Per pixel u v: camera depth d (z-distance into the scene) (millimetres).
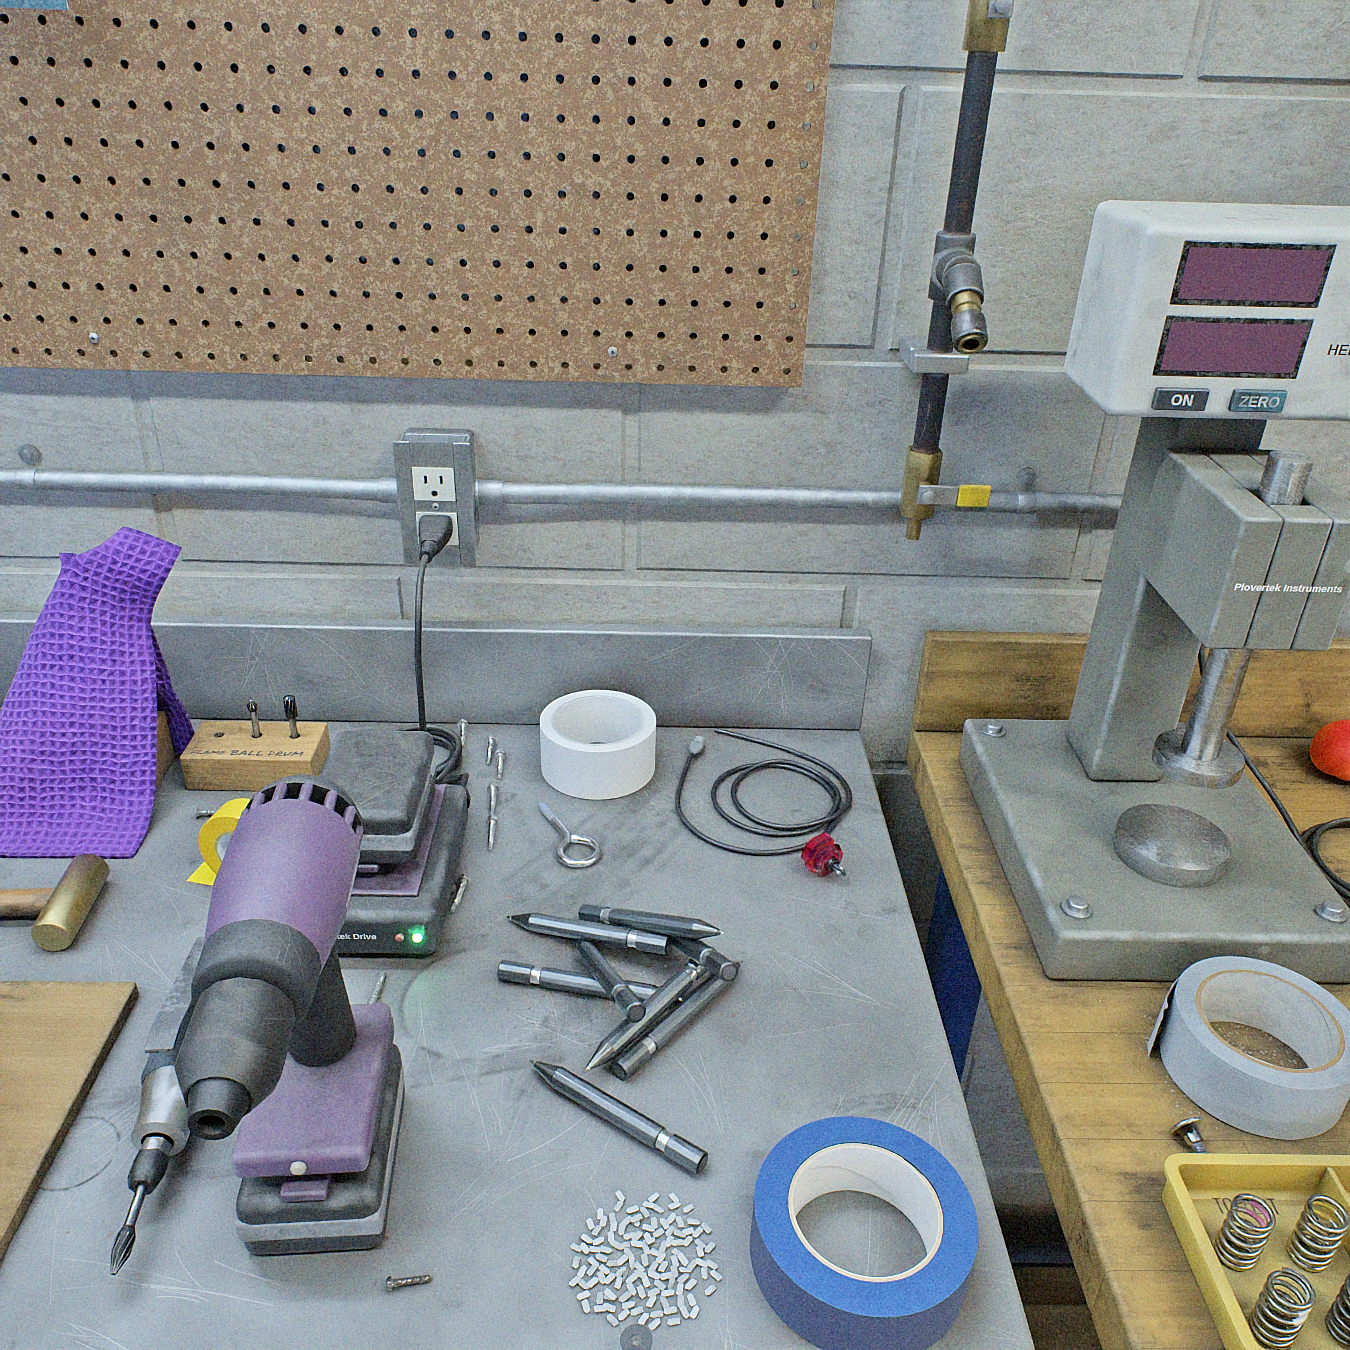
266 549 1032
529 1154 681
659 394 966
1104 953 800
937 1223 612
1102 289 762
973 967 1146
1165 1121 715
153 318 905
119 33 808
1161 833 864
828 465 999
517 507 1014
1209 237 698
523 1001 785
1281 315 721
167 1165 644
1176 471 782
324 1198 600
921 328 941
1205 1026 723
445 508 962
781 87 829
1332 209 762
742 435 985
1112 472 1004
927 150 874
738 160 856
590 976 788
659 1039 745
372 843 794
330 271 889
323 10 802
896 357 956
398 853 800
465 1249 629
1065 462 1000
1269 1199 665
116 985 771
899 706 1122
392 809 789
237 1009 476
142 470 994
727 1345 588
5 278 889
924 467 937
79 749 914
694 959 776
